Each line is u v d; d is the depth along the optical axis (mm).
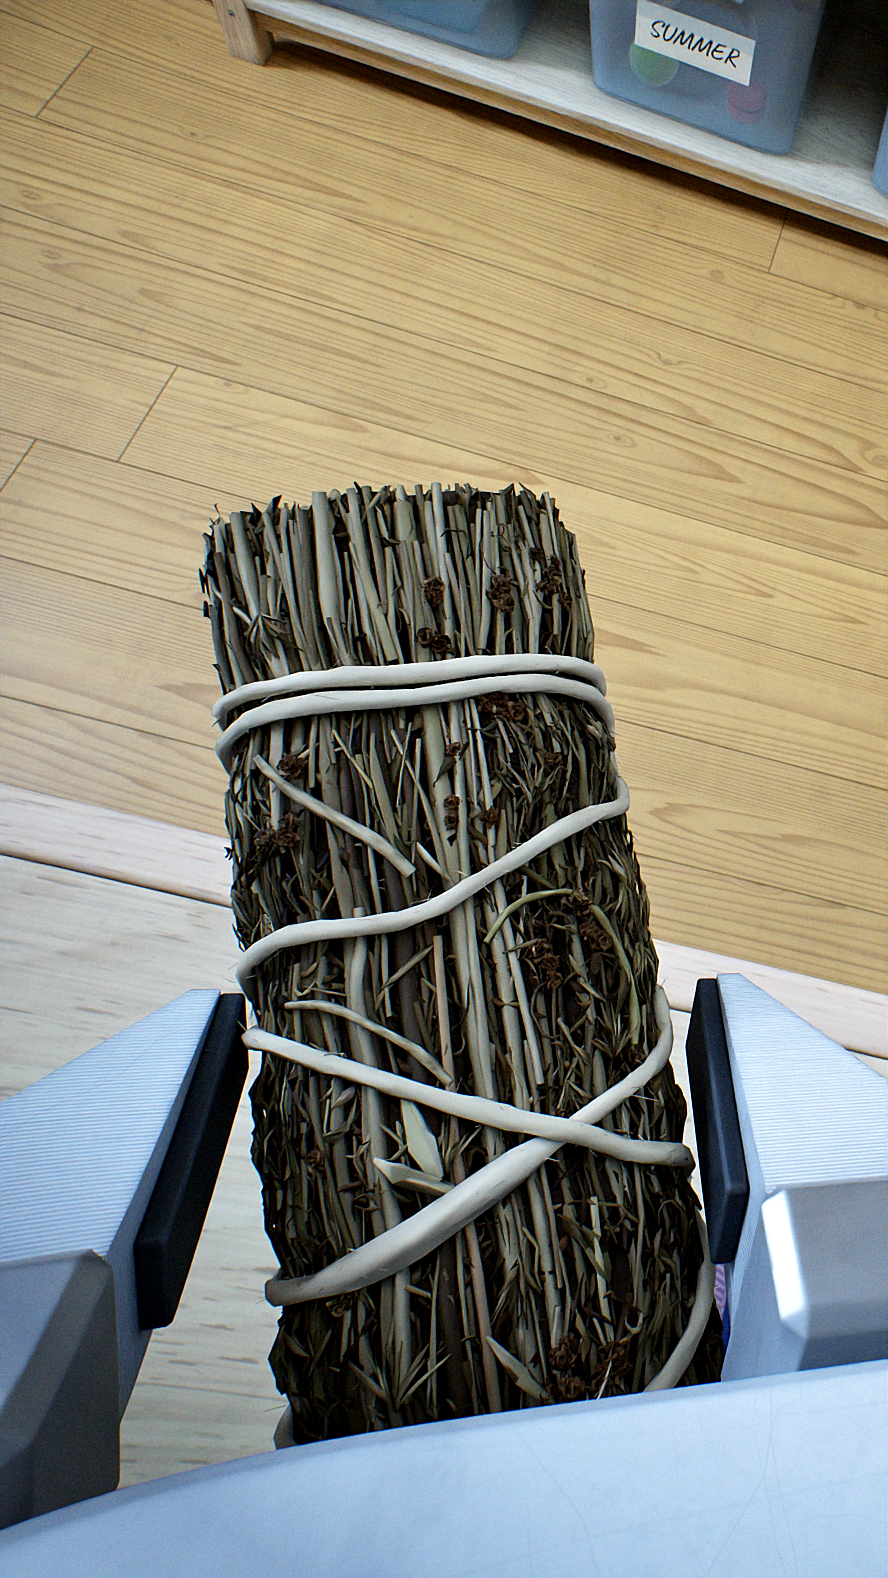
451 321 1424
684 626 1322
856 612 1385
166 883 269
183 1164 86
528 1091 97
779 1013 110
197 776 1128
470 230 1491
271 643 103
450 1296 89
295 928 95
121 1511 57
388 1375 87
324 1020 95
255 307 1367
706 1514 61
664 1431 64
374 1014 95
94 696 1137
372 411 1345
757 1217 91
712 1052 106
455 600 107
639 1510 61
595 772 112
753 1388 67
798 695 1319
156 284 1348
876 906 1233
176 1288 85
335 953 97
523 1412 65
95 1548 56
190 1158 86
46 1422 66
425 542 109
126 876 268
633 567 1339
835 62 1650
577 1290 92
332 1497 59
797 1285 80
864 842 1261
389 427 1341
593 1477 62
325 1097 93
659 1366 95
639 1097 103
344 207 1459
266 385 1326
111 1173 80
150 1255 81
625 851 113
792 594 1375
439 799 101
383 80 1564
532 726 107
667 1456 63
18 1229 76
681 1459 63
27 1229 76
